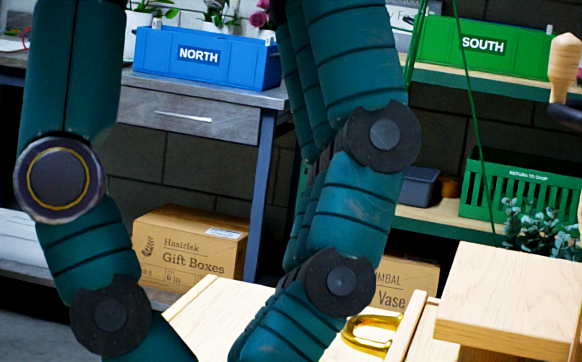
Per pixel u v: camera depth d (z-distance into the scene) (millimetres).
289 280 409
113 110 409
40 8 405
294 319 362
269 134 2914
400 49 3182
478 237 2933
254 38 3117
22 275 3177
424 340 856
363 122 374
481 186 3252
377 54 378
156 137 3584
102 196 397
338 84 379
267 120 2908
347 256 366
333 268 365
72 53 397
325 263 365
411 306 914
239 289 1047
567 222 2935
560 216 2935
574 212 2923
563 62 774
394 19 3169
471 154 3055
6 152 3663
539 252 2684
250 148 3513
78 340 383
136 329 386
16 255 3265
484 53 2890
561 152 3278
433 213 3008
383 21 383
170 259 3173
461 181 3276
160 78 2961
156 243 3177
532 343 715
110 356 384
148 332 387
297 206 3038
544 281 846
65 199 386
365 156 372
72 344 3161
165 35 2994
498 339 720
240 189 3548
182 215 3310
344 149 379
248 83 2953
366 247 368
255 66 2936
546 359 714
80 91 396
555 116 766
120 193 3653
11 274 3186
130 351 385
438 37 2910
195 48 2976
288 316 363
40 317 3340
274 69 3030
